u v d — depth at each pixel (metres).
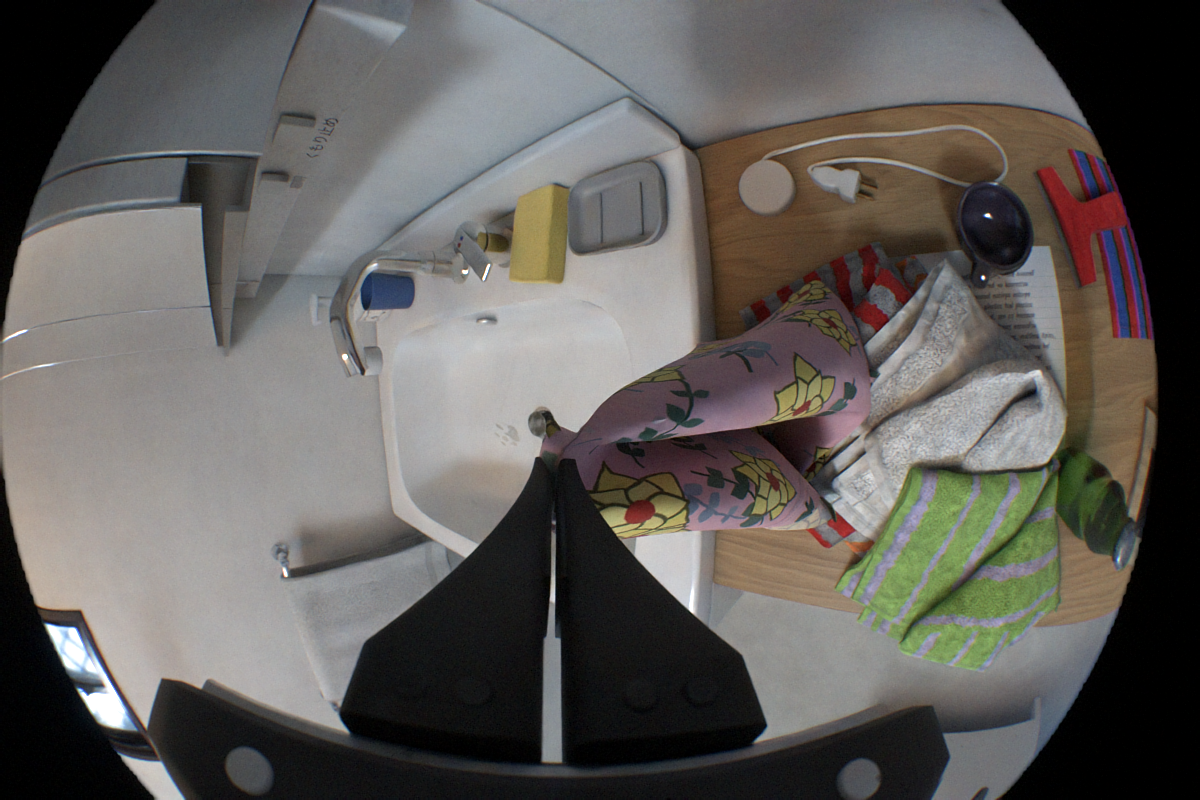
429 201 0.483
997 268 0.174
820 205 0.300
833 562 0.319
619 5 0.183
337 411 0.802
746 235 0.352
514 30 0.200
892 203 0.256
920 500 0.201
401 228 0.567
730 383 0.146
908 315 0.214
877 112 0.243
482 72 0.243
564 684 0.056
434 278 0.656
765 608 1.141
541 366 0.719
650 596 0.063
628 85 0.277
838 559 0.316
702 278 0.362
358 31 0.133
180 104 0.075
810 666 1.027
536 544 0.075
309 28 0.118
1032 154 0.145
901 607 0.247
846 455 0.251
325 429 0.781
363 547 0.839
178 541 0.524
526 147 0.363
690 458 0.169
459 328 0.722
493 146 0.363
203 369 0.581
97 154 0.050
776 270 0.338
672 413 0.129
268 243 0.400
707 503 0.148
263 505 0.673
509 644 0.050
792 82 0.246
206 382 0.587
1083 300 0.139
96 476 0.389
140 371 0.476
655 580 0.067
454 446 0.895
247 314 0.644
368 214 0.491
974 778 0.331
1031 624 0.163
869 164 0.262
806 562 0.337
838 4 0.143
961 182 0.205
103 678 0.272
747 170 0.328
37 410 0.259
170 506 0.519
